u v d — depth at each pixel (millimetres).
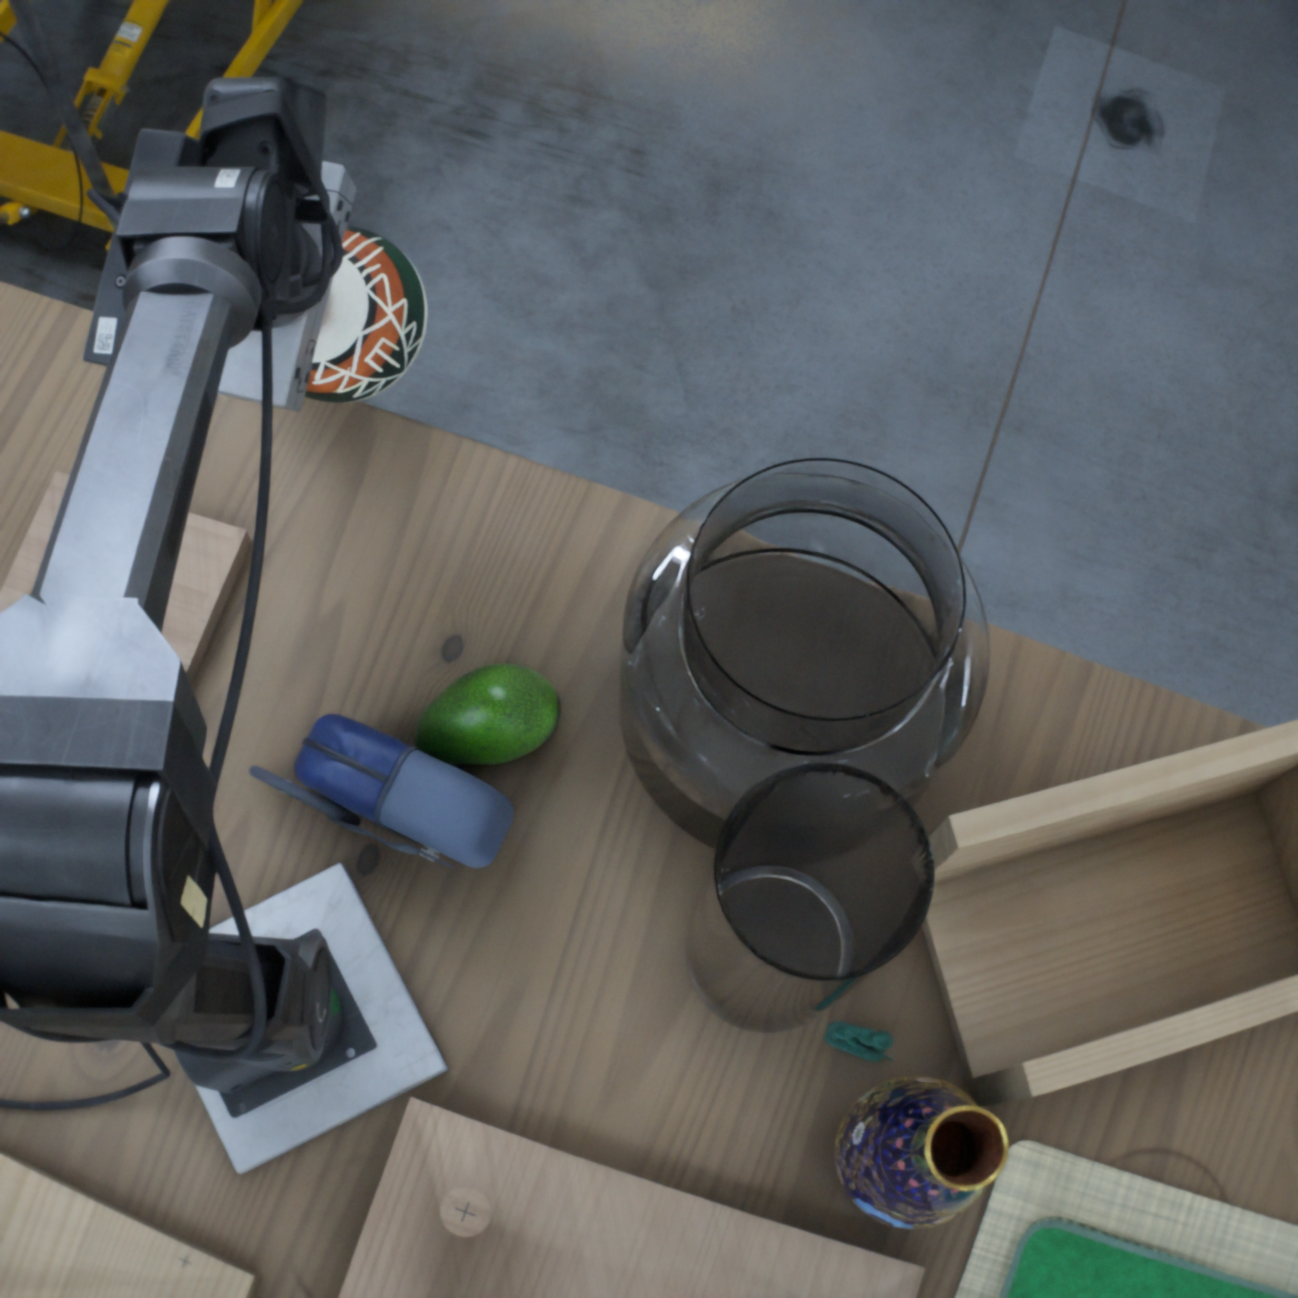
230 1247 848
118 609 510
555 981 902
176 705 499
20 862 477
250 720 949
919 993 902
